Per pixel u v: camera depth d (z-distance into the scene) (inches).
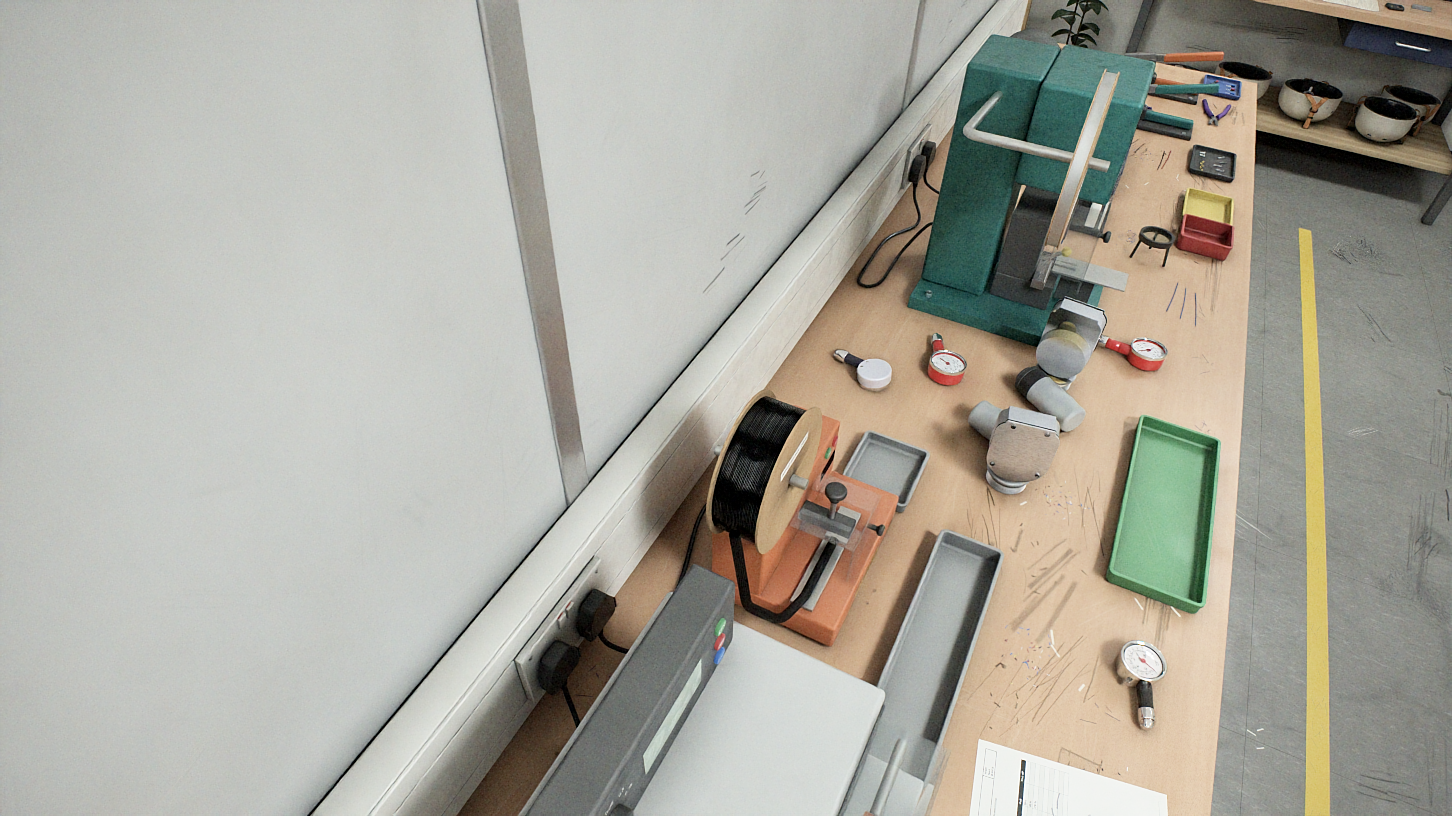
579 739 23.77
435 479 26.81
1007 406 51.93
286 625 22.73
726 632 29.06
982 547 42.64
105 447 16.25
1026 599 41.49
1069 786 34.57
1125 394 52.89
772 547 35.53
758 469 31.78
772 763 27.18
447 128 21.95
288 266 18.86
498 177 24.55
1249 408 100.54
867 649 39.38
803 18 41.48
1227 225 66.23
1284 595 80.47
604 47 27.09
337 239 19.89
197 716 20.79
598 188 29.74
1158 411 51.74
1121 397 52.67
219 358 18.01
